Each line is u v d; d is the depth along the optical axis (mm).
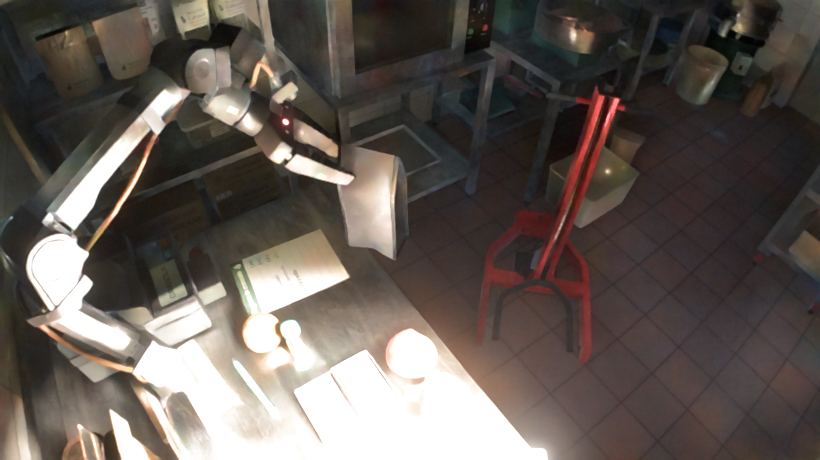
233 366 794
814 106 3077
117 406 723
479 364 1752
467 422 743
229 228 1015
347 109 1547
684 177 2550
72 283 444
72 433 679
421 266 2064
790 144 2879
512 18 2031
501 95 2619
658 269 2082
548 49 1980
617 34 1826
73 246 434
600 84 1258
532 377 1717
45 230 405
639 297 1973
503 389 1683
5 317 692
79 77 1232
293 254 971
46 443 593
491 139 2703
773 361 1739
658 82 3312
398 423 739
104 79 1340
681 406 1622
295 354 794
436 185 2141
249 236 1002
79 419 698
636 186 2475
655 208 2362
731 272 2076
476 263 2084
